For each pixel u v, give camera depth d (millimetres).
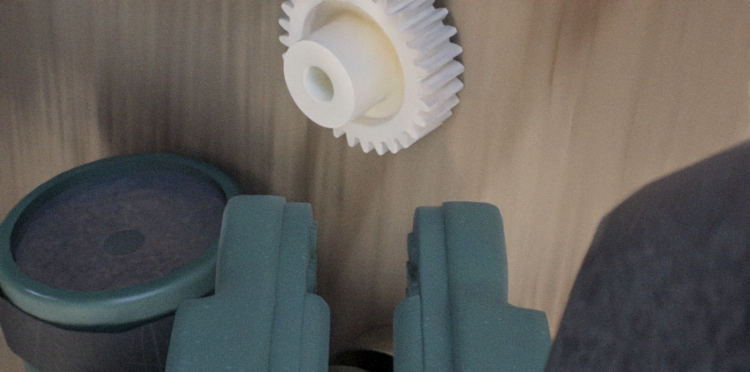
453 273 181
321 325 174
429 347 170
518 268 265
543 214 255
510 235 263
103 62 319
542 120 246
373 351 287
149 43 306
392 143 257
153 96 313
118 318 276
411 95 249
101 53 318
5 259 287
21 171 362
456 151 262
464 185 264
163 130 316
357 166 281
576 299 51
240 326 170
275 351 168
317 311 176
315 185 291
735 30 214
